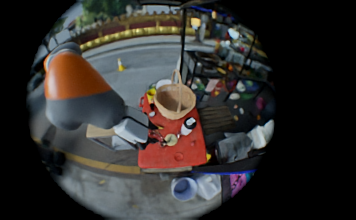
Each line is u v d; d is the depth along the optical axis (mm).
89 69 139
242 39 756
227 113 1237
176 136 624
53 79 91
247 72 969
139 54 4102
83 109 135
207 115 1306
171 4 716
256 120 1037
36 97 3317
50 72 88
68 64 104
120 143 1254
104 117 169
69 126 135
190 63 1080
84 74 128
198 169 692
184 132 594
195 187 708
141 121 276
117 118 195
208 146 687
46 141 1401
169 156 536
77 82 118
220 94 1566
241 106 1307
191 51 1234
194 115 719
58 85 96
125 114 236
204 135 1107
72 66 109
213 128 1149
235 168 259
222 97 1510
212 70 1083
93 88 144
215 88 1359
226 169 324
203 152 516
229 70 1105
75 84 116
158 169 901
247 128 1003
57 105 103
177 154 538
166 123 701
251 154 196
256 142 354
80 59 124
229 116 1195
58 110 107
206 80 1690
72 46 290
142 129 266
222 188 323
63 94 104
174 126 677
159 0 579
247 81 1235
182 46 1200
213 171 445
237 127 1068
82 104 131
